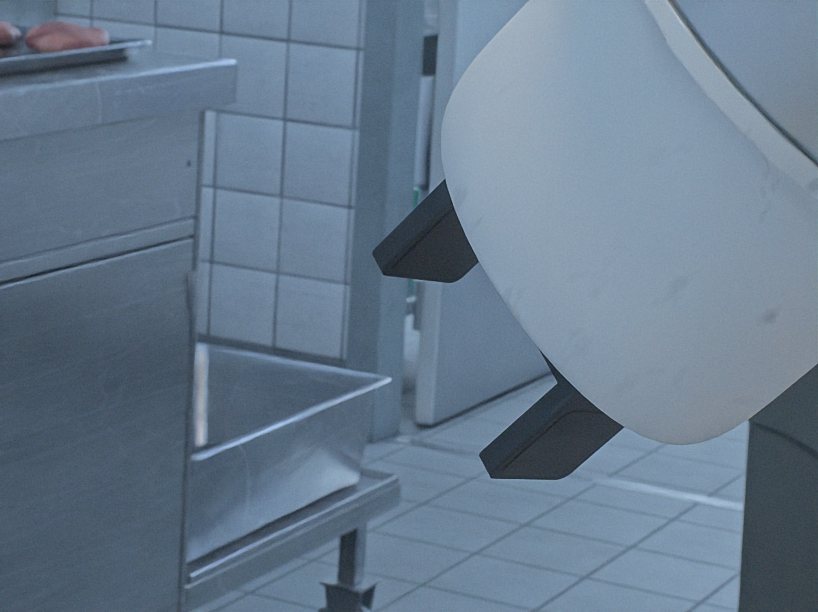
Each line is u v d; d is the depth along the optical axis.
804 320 0.338
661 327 0.342
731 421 0.354
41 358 2.450
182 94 2.556
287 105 4.602
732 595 3.864
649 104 0.336
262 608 3.668
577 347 0.349
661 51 0.334
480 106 0.362
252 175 4.664
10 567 2.458
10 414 2.416
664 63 0.334
